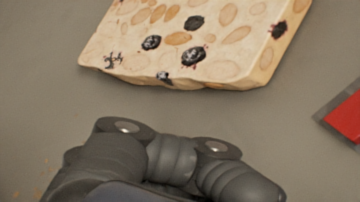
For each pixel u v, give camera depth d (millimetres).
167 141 224
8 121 474
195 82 405
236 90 404
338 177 353
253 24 399
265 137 382
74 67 470
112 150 208
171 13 431
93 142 213
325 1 406
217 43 404
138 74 419
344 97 370
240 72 388
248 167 224
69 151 241
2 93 489
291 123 379
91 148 209
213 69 397
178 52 414
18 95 481
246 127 390
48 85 473
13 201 439
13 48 506
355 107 355
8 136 467
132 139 218
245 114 394
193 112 410
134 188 186
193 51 409
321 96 378
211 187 220
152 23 434
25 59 495
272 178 369
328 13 401
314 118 373
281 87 392
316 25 401
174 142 224
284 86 392
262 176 219
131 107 432
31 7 518
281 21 395
